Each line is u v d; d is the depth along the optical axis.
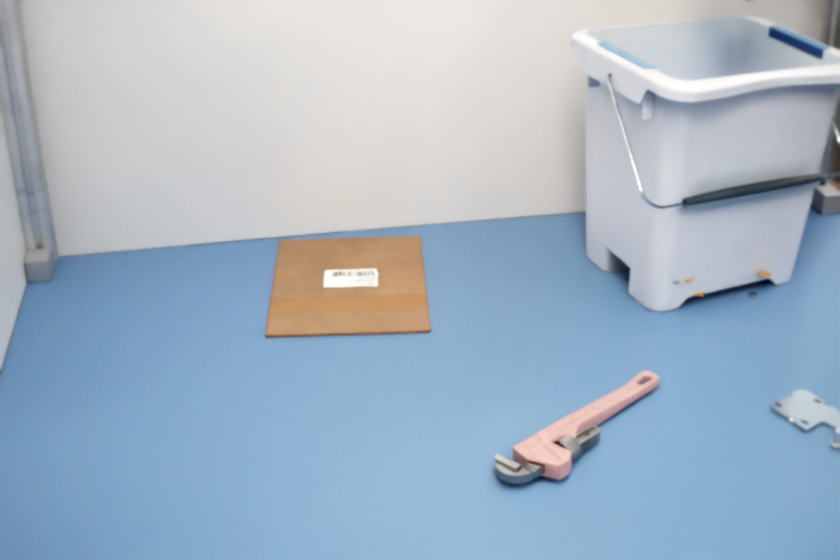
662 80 1.262
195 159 1.576
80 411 1.250
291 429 1.223
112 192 1.575
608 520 1.081
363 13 1.519
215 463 1.167
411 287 1.508
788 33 1.457
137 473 1.149
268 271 1.561
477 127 1.633
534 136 1.657
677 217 1.367
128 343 1.387
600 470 1.153
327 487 1.132
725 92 1.254
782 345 1.371
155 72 1.503
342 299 1.479
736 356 1.350
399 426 1.228
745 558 1.024
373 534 1.066
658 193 1.359
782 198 1.424
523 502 1.108
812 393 1.273
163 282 1.533
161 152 1.561
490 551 1.043
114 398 1.275
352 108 1.583
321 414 1.249
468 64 1.583
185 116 1.542
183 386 1.299
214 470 1.156
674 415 1.240
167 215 1.609
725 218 1.401
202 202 1.610
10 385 1.297
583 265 1.572
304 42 1.523
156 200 1.595
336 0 1.503
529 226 1.688
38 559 1.024
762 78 1.280
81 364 1.341
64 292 1.508
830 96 1.361
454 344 1.383
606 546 1.046
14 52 1.411
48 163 1.535
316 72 1.548
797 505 1.091
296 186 1.625
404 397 1.279
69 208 1.574
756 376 1.309
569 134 1.666
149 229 1.614
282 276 1.538
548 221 1.704
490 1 1.543
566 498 1.113
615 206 1.473
